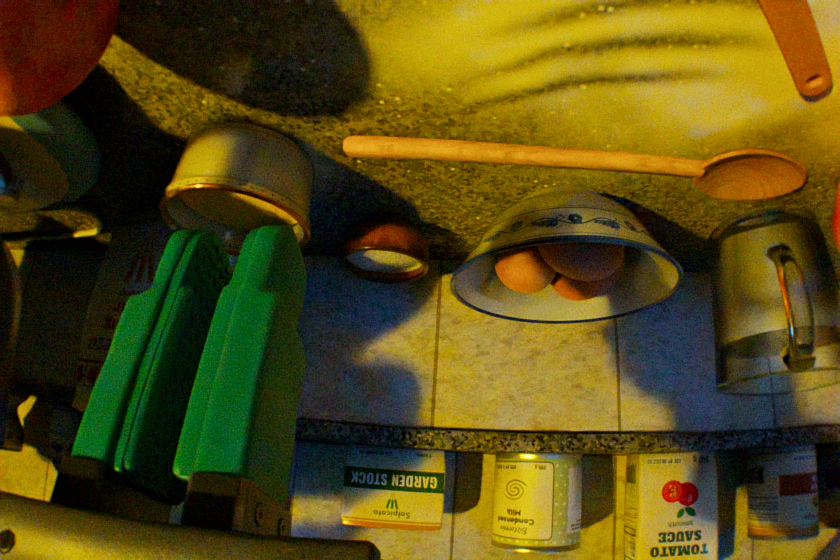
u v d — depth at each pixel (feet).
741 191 0.854
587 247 0.882
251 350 0.327
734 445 1.118
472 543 1.307
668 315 1.278
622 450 1.137
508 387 1.232
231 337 0.332
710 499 1.128
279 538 0.221
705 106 0.693
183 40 0.630
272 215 0.965
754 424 1.156
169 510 0.340
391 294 1.334
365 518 1.193
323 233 1.255
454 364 1.260
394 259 1.130
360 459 1.247
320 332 1.304
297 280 0.438
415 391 1.239
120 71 0.682
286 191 0.826
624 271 1.098
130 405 0.301
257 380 0.313
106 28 0.438
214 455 0.277
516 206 0.940
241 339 0.331
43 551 0.206
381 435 1.178
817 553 1.202
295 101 0.770
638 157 0.795
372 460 1.247
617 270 1.013
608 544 1.283
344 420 1.219
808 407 1.159
